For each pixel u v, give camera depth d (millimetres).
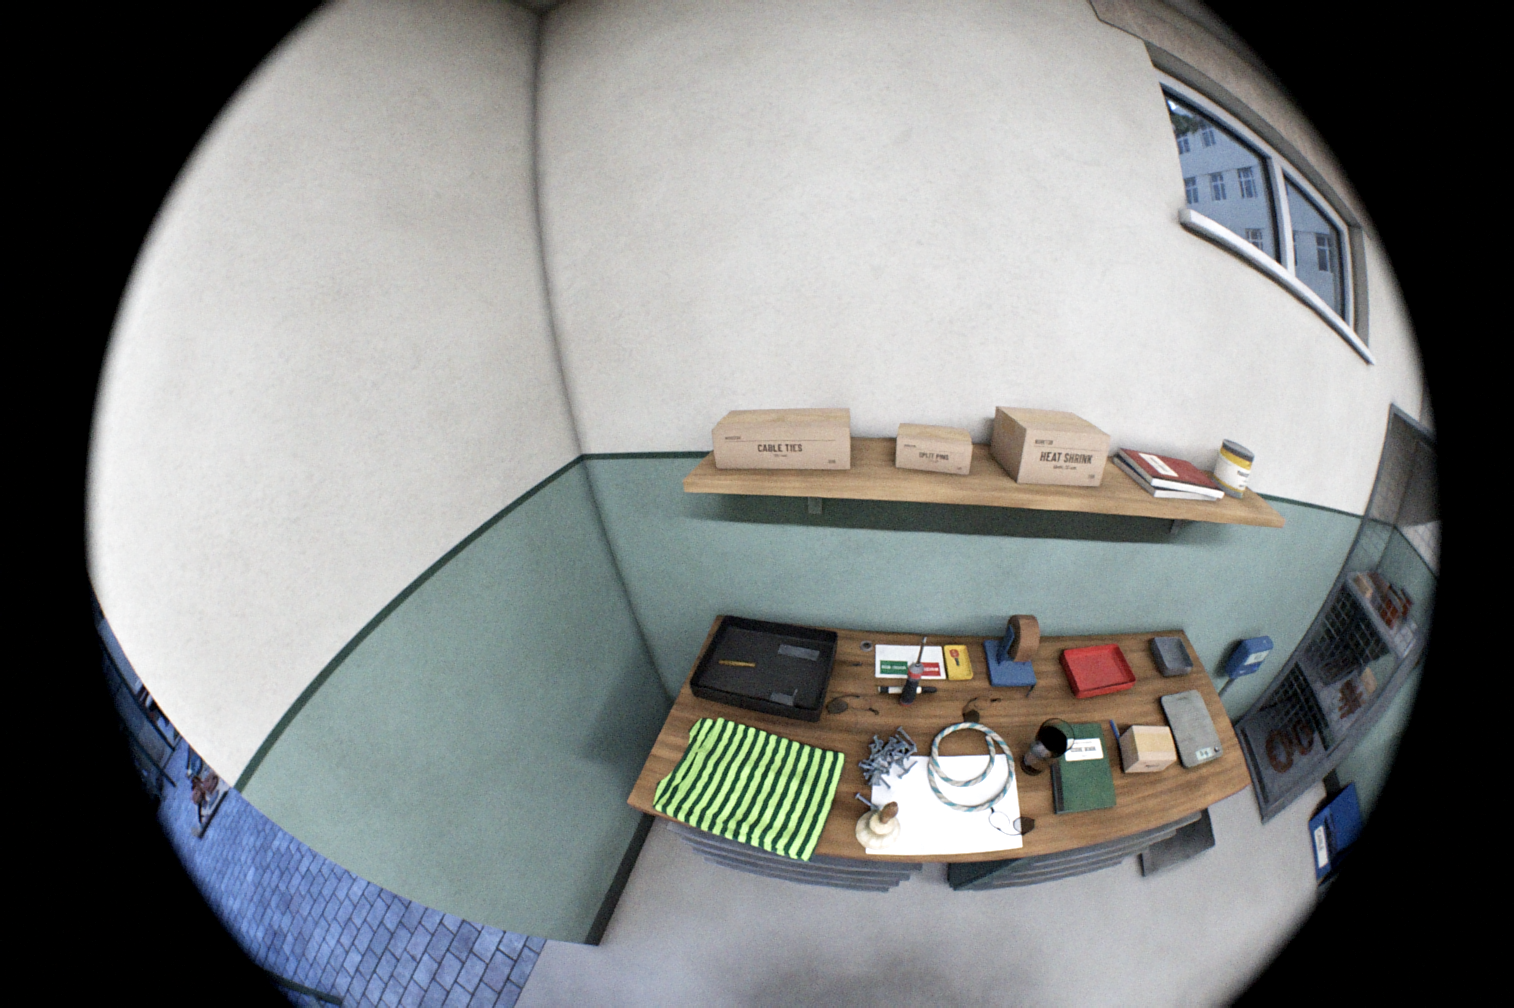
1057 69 232
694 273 651
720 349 720
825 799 595
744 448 625
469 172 411
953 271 541
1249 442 429
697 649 1210
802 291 628
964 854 457
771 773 655
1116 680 668
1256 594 561
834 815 577
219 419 128
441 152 330
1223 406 436
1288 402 316
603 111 477
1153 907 407
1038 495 490
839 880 736
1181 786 366
